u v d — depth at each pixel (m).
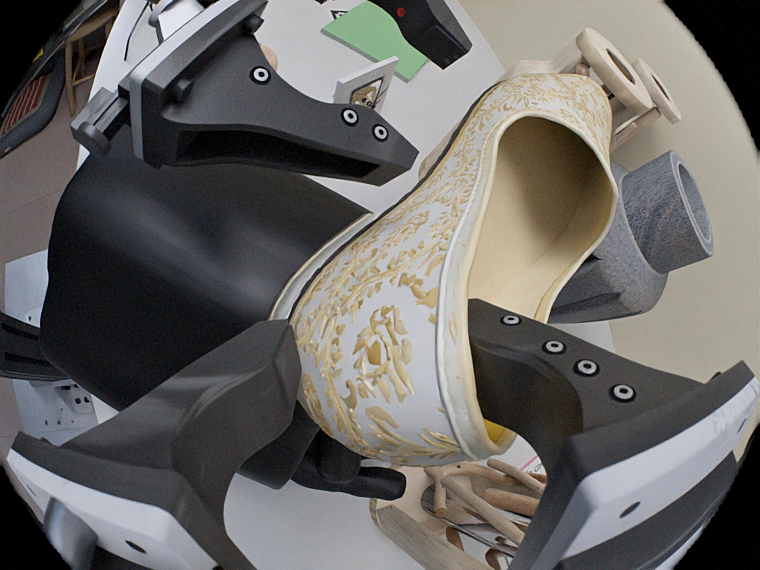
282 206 0.221
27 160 0.831
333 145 0.093
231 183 0.212
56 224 0.166
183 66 0.062
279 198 0.223
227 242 0.198
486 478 0.333
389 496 0.283
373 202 0.449
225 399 0.072
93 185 0.172
